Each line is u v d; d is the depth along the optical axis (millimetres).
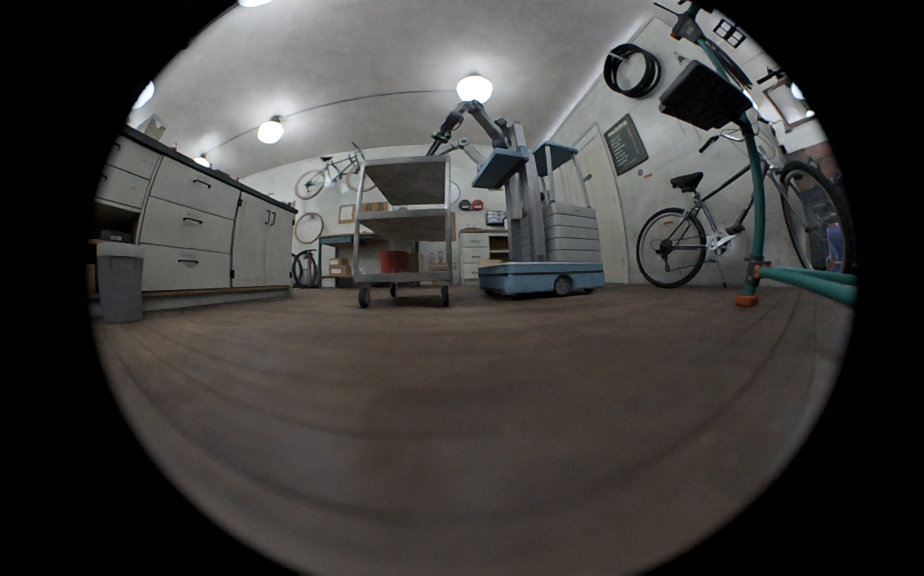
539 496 68
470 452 119
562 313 675
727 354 164
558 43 1147
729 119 215
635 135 1417
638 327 407
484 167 1266
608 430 121
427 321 635
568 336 415
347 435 125
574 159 1270
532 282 1088
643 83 914
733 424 54
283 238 1395
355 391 205
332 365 271
